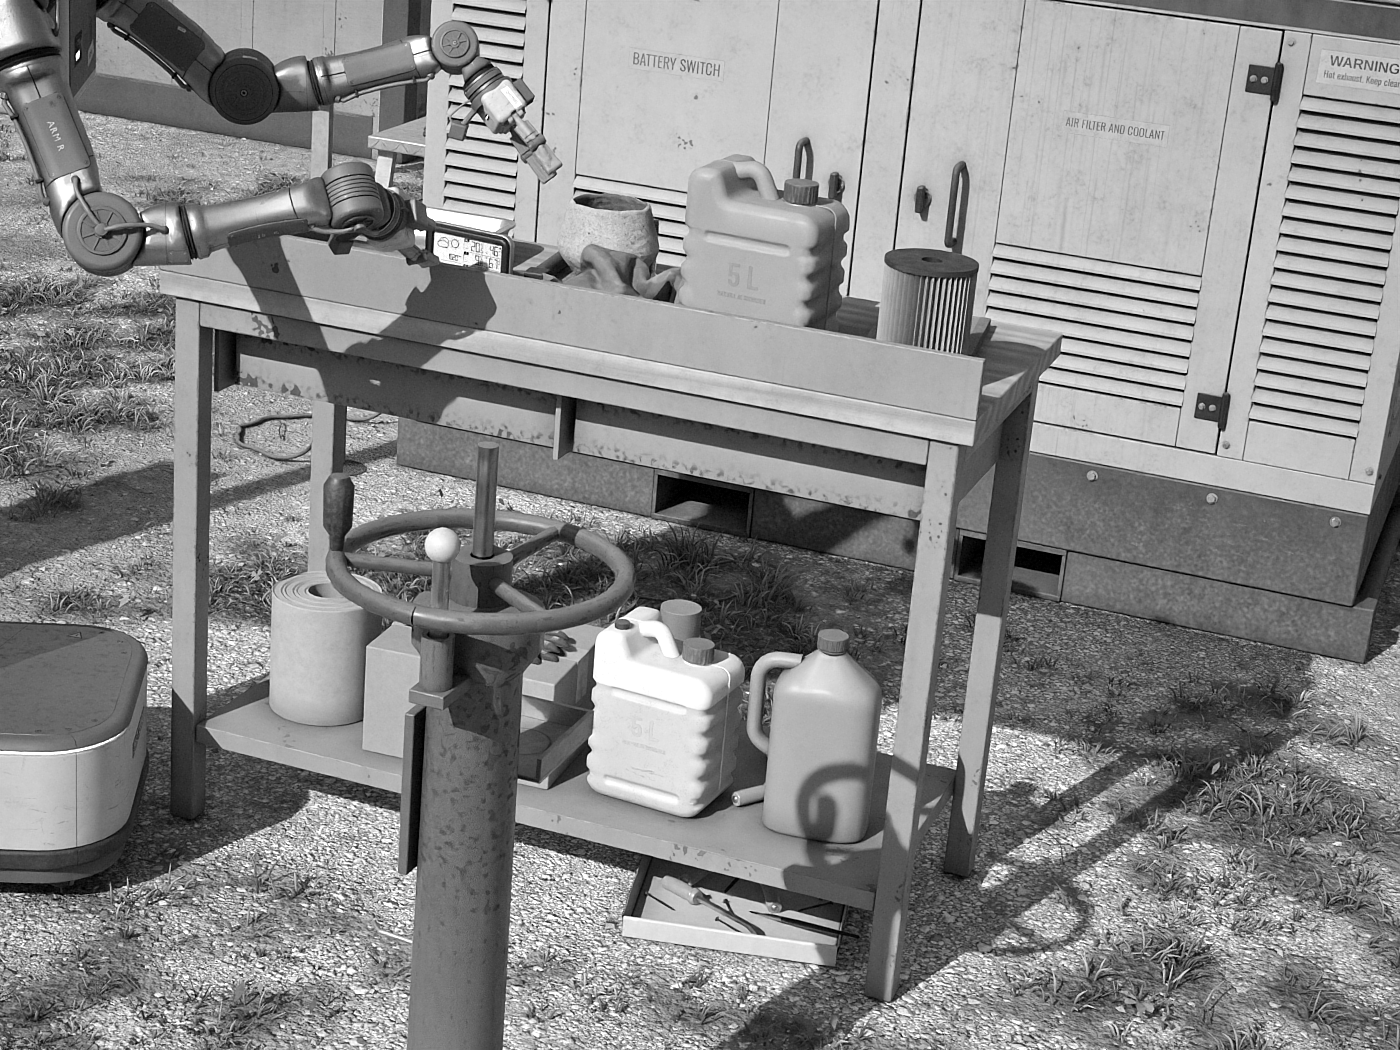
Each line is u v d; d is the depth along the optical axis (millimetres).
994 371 3469
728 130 5021
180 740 3863
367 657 3760
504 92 3676
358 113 8363
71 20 3282
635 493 5347
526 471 5424
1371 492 4782
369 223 3222
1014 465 3701
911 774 3439
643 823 3662
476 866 2700
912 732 3420
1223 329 4789
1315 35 4571
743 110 4998
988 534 3748
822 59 4910
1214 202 4724
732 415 3374
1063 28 4727
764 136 4998
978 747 3857
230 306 3590
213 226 3162
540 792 3729
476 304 3449
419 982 2768
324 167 7974
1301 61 4593
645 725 3661
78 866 3617
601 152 5132
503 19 5123
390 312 3503
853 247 5285
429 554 2519
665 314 3354
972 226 4903
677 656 3679
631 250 3655
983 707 3834
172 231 3151
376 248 3318
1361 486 4786
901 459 3308
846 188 4970
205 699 3866
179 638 3806
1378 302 4704
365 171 3205
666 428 3503
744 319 3316
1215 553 4926
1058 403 4948
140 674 3771
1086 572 5043
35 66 3117
